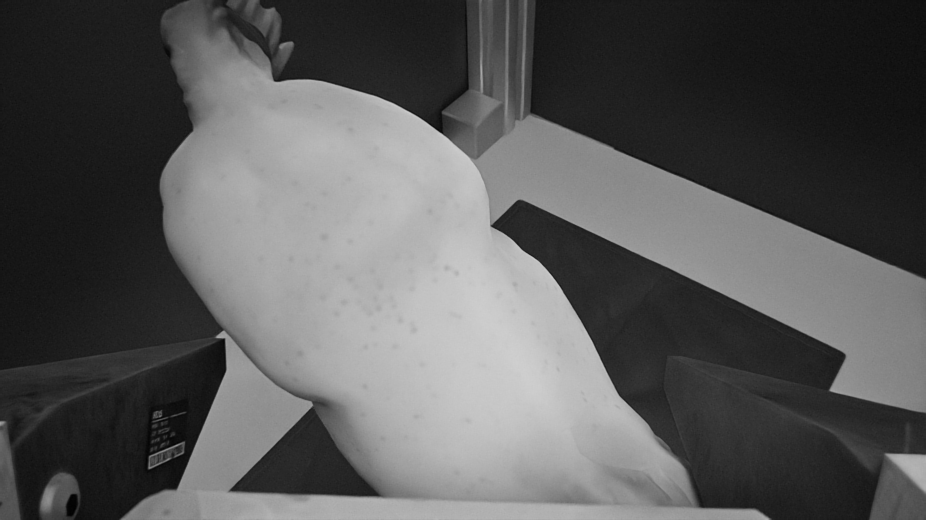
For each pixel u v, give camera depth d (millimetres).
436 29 551
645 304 504
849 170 499
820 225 540
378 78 520
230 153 118
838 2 437
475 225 116
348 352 110
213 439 445
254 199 113
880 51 439
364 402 113
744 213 562
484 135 604
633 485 109
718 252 535
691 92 538
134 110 371
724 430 100
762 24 474
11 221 343
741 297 506
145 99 373
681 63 528
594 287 515
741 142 538
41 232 358
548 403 116
